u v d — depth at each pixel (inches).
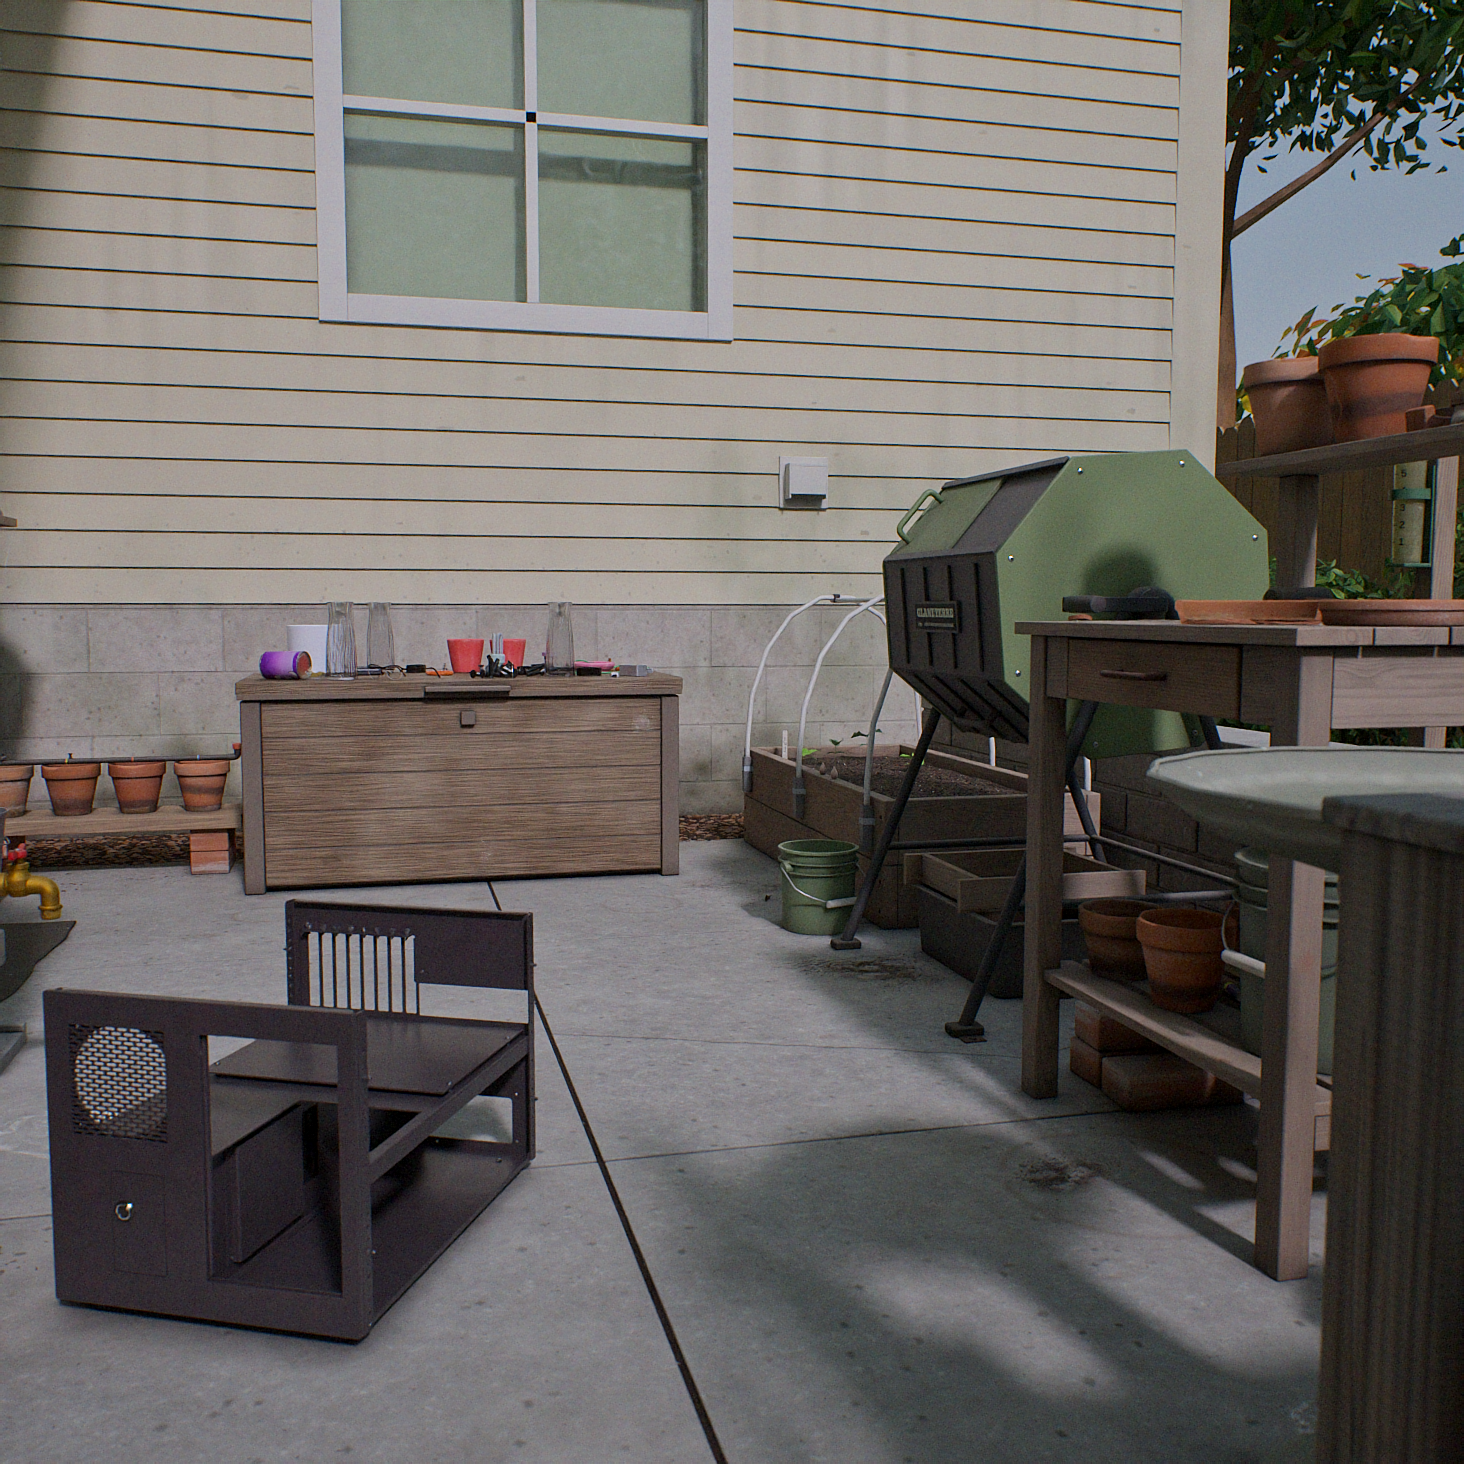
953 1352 54.32
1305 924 58.71
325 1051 67.55
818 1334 55.65
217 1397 51.16
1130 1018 72.11
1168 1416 50.04
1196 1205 67.70
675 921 128.64
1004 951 102.44
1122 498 95.67
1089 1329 56.06
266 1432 49.00
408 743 142.66
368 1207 54.12
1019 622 81.14
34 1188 69.50
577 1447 48.15
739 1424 49.52
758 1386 51.93
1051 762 80.55
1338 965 30.37
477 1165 70.41
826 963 113.56
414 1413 50.17
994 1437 48.76
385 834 142.89
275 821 140.11
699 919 129.48
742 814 194.65
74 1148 56.00
